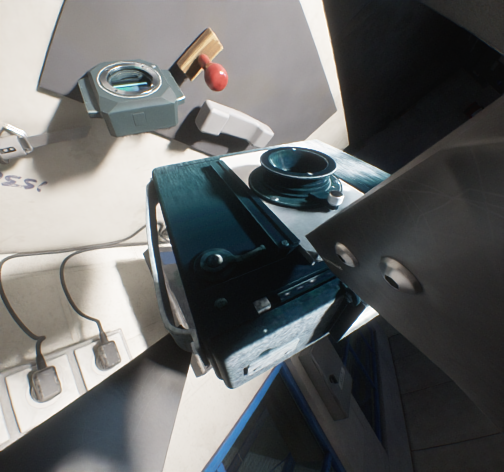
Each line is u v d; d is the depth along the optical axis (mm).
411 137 2681
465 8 434
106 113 197
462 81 2368
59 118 244
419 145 2642
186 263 88
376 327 2677
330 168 114
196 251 93
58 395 294
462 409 1358
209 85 240
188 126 357
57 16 167
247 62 308
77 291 449
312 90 433
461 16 458
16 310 350
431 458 1184
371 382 1585
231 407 571
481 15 414
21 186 287
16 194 292
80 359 343
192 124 358
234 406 580
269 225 100
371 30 1255
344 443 846
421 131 2622
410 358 2221
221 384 591
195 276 83
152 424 64
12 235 350
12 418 247
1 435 224
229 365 69
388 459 1038
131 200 450
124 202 443
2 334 318
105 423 55
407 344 2488
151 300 577
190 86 296
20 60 178
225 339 65
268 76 349
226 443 490
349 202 116
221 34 255
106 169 348
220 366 70
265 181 123
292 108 453
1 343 311
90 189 365
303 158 135
